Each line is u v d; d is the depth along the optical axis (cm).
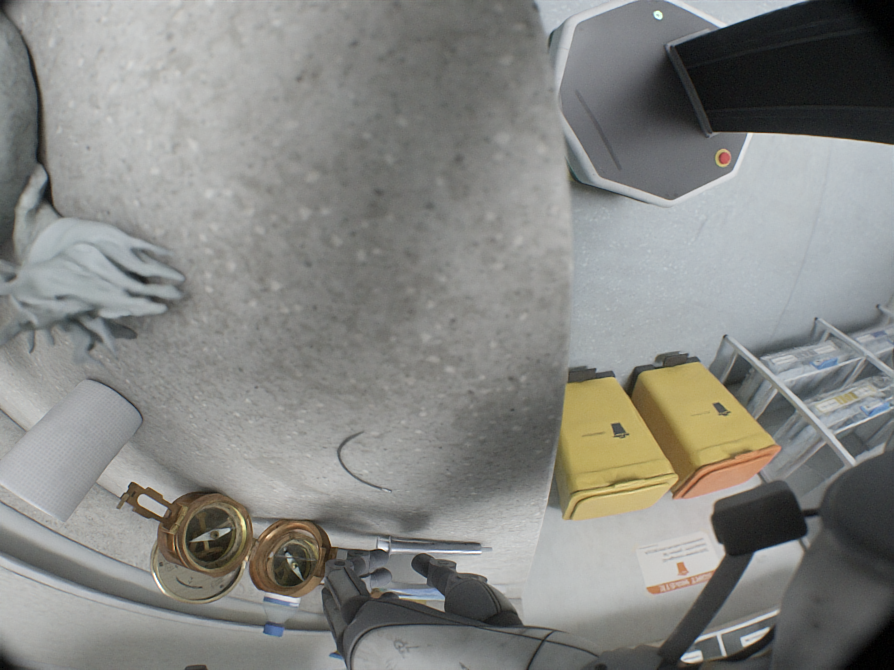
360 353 9.6
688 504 91.1
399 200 6.6
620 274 98.8
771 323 105.7
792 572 51.5
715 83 35.3
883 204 59.8
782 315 102.4
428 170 6.2
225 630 35.4
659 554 78.9
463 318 8.6
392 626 8.9
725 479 78.4
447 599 11.3
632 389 129.6
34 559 17.0
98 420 10.8
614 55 41.1
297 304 8.5
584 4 47.7
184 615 30.7
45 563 18.0
